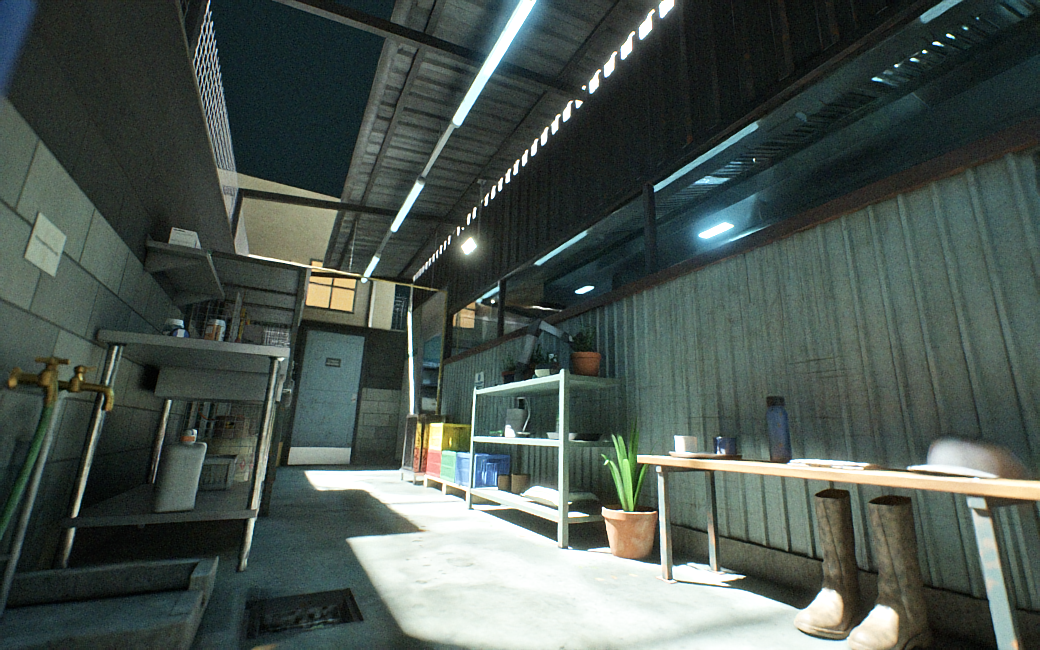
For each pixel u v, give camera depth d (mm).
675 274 2368
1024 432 1203
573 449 2981
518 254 4255
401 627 1231
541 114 3834
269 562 1796
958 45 2099
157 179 1953
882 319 1531
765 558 1741
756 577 1765
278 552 1944
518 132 3976
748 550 1806
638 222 3865
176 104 2041
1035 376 1200
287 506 3103
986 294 1309
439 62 3193
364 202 5022
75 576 1285
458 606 1391
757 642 1196
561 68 3314
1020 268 1255
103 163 1442
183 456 1650
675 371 2312
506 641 1164
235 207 4430
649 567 1864
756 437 1860
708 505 1888
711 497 1882
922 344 1425
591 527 2655
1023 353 1226
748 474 1879
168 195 2135
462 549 2075
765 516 1785
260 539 2163
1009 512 1204
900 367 1458
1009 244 1281
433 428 4522
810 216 1772
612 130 3168
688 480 2143
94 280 1512
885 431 1478
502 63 3138
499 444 3972
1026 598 1154
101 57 1324
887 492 1440
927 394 1396
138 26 1532
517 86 3496
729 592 1583
